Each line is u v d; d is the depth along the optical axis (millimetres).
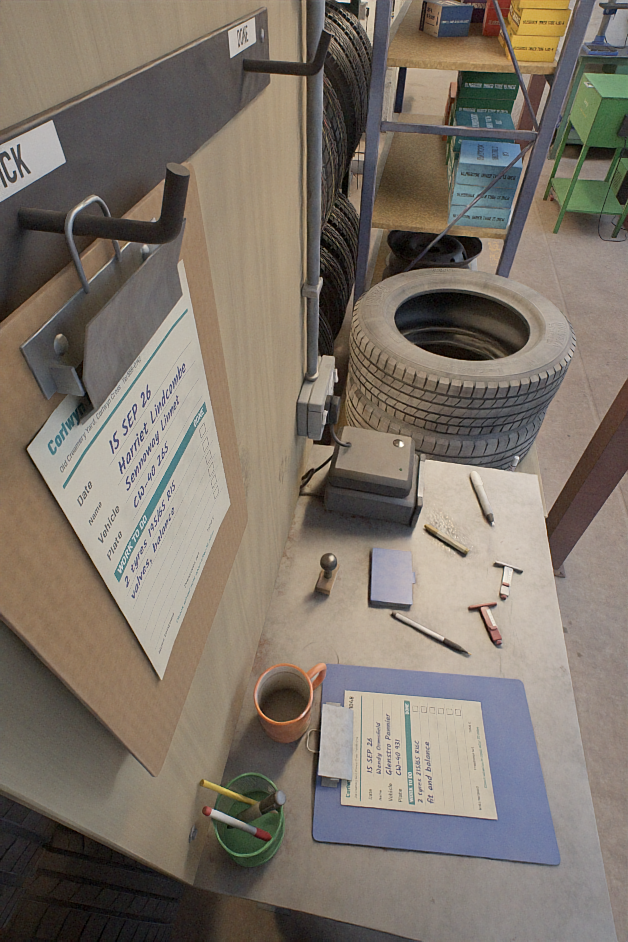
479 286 1572
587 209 4135
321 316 2183
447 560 964
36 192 196
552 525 1872
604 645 1822
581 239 4189
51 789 279
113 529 241
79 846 868
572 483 1744
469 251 1979
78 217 187
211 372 345
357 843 665
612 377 2914
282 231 604
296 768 723
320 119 621
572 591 1966
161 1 277
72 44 214
